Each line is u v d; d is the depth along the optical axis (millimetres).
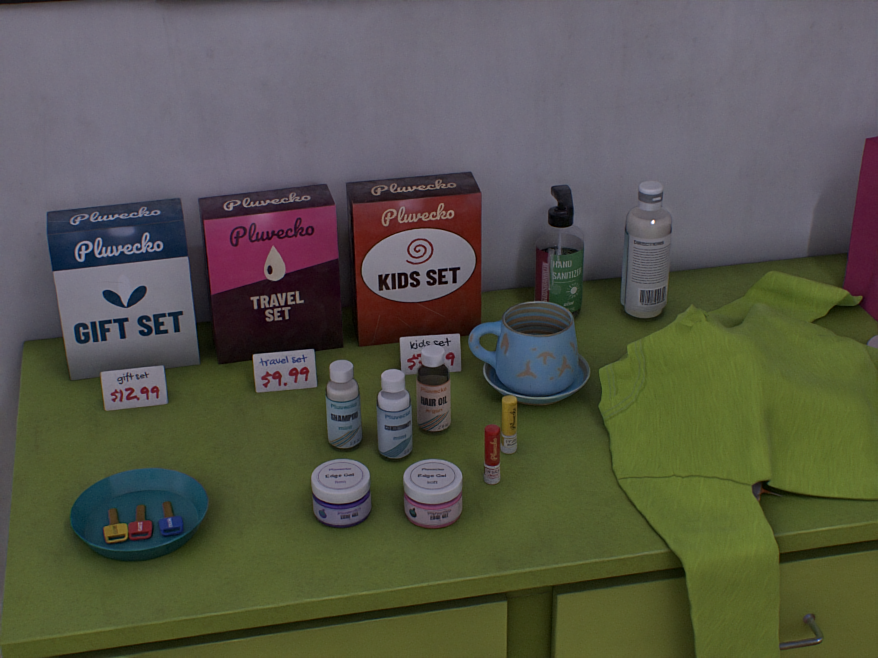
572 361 1678
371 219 1723
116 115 1713
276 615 1411
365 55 1736
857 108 1900
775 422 1526
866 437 1560
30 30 1646
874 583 1563
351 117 1771
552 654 1536
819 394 1546
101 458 1612
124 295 1708
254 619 1408
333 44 1722
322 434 1647
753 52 1833
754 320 1585
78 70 1679
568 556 1461
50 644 1376
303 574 1442
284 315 1762
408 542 1483
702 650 1503
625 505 1530
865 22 1842
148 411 1690
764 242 1972
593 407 1687
